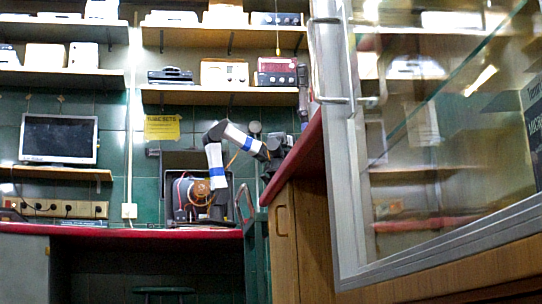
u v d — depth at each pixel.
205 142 2.754
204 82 3.637
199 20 4.086
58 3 3.956
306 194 2.030
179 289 2.847
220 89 3.610
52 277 2.685
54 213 3.318
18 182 3.388
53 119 3.485
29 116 3.463
